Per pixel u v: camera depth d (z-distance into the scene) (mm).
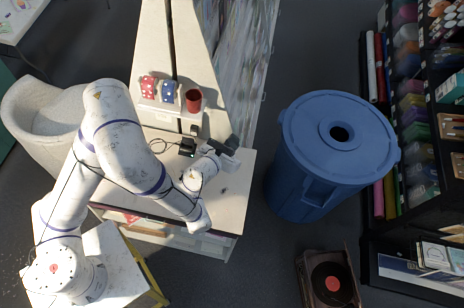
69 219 987
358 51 3322
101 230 1307
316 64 3199
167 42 1117
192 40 1083
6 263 2141
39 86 2109
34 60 3109
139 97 1443
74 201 903
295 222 2323
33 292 1088
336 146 1650
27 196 2389
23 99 2031
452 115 1829
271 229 2318
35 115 2185
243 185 1464
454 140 1744
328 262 2023
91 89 694
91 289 1117
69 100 2222
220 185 1461
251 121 2086
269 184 2231
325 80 3090
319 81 3081
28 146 1854
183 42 1100
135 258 1986
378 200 2224
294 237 2294
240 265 2183
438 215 1624
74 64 3095
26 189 2417
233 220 1377
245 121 1914
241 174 1493
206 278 2134
